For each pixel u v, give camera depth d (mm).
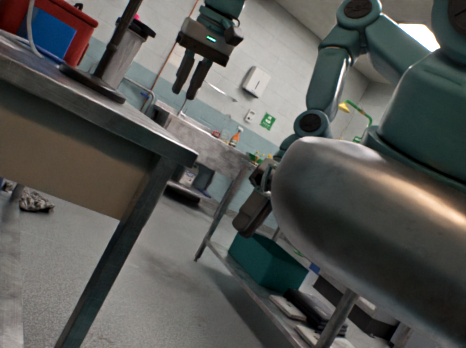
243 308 2996
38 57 1042
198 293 2820
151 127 831
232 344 2371
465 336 332
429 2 3743
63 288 1997
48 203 2706
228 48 797
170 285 2699
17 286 1387
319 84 844
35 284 1905
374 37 851
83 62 4847
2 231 1686
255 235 3454
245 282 2848
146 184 822
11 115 719
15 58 682
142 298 2325
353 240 359
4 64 651
